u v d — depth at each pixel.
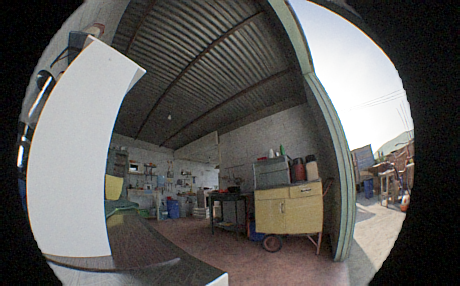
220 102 2.089
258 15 0.604
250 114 2.389
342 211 0.577
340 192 0.662
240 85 1.686
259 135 2.185
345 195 0.595
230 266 0.958
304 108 1.612
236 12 0.642
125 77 0.091
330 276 0.301
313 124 1.491
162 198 3.576
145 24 0.646
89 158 0.060
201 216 3.437
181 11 0.609
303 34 0.684
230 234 1.992
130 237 0.098
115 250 0.061
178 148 4.248
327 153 1.126
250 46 1.052
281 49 0.991
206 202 4.353
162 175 3.535
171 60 1.213
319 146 1.395
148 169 3.469
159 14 0.585
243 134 2.441
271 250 1.112
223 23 0.780
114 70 0.078
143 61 1.131
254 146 2.225
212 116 2.522
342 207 0.588
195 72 1.456
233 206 2.304
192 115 2.449
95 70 0.058
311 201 0.953
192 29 0.839
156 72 1.359
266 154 2.031
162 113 2.309
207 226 2.582
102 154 0.071
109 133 0.079
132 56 1.003
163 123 2.687
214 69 1.415
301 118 1.648
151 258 0.068
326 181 1.178
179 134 3.245
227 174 2.556
